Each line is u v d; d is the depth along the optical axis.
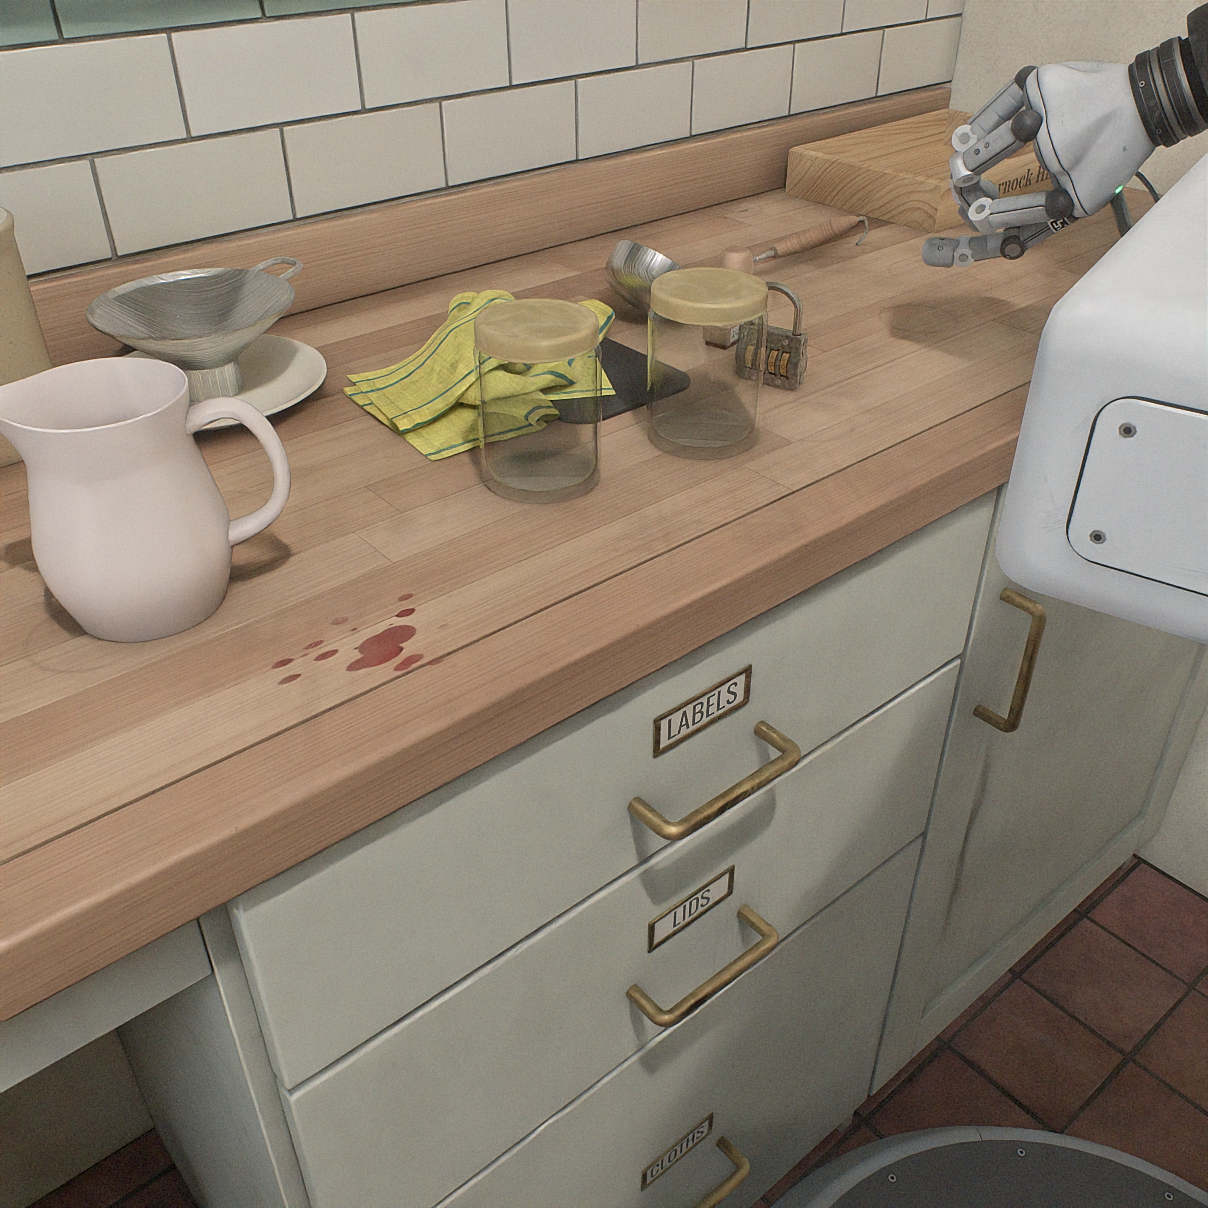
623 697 0.648
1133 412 0.256
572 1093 0.814
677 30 1.136
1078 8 1.303
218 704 0.558
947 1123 1.338
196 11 0.846
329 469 0.757
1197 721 1.483
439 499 0.724
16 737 0.539
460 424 0.809
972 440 0.789
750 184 1.277
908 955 1.148
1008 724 0.960
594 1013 0.785
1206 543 0.261
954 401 0.841
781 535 0.687
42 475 0.549
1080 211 0.742
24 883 0.466
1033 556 0.288
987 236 0.825
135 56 0.833
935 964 1.246
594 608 0.624
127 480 0.551
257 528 0.611
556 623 0.613
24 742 0.536
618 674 0.619
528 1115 0.786
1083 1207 0.994
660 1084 0.903
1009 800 1.171
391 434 0.799
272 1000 0.567
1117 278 0.265
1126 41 1.277
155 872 0.473
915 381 0.870
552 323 0.683
